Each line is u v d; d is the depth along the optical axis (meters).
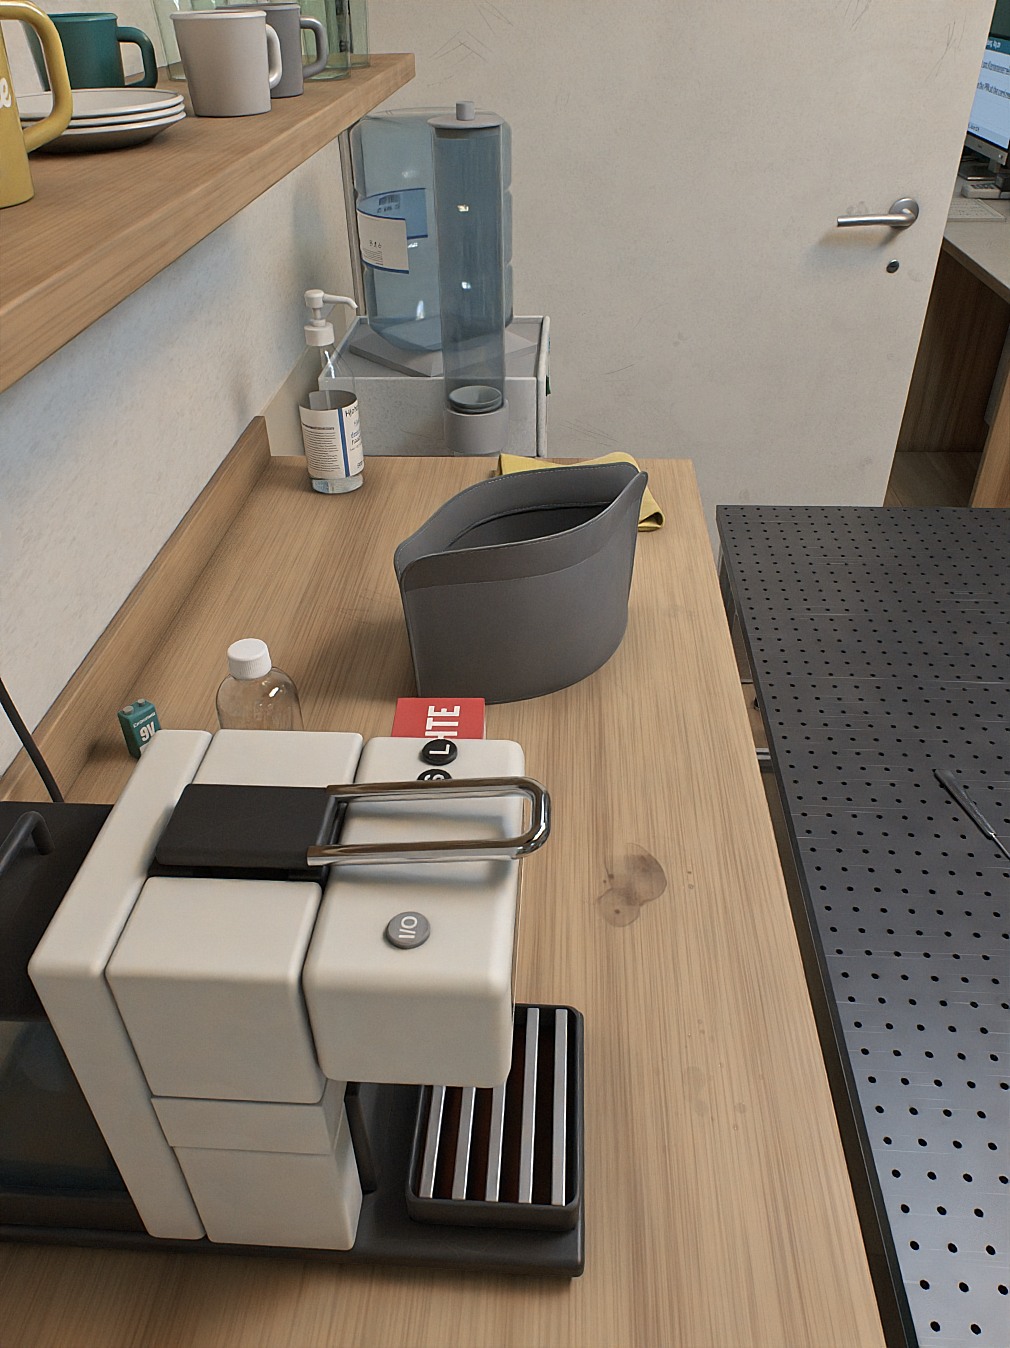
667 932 0.687
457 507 0.894
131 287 0.396
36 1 0.776
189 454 1.107
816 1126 0.572
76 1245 0.518
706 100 1.717
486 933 0.392
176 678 0.943
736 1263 0.514
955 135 1.722
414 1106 0.566
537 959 0.671
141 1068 0.424
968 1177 0.738
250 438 1.260
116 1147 0.457
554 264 1.889
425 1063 0.402
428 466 1.321
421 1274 0.513
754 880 0.723
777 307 1.907
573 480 0.941
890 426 2.028
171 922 0.400
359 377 1.458
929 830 1.020
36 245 0.375
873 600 1.379
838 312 1.905
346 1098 0.477
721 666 0.939
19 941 0.451
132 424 0.961
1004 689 1.209
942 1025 0.837
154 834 0.441
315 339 1.158
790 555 1.489
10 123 0.424
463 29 1.680
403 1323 0.495
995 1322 0.657
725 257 1.862
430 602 0.842
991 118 3.553
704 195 1.803
